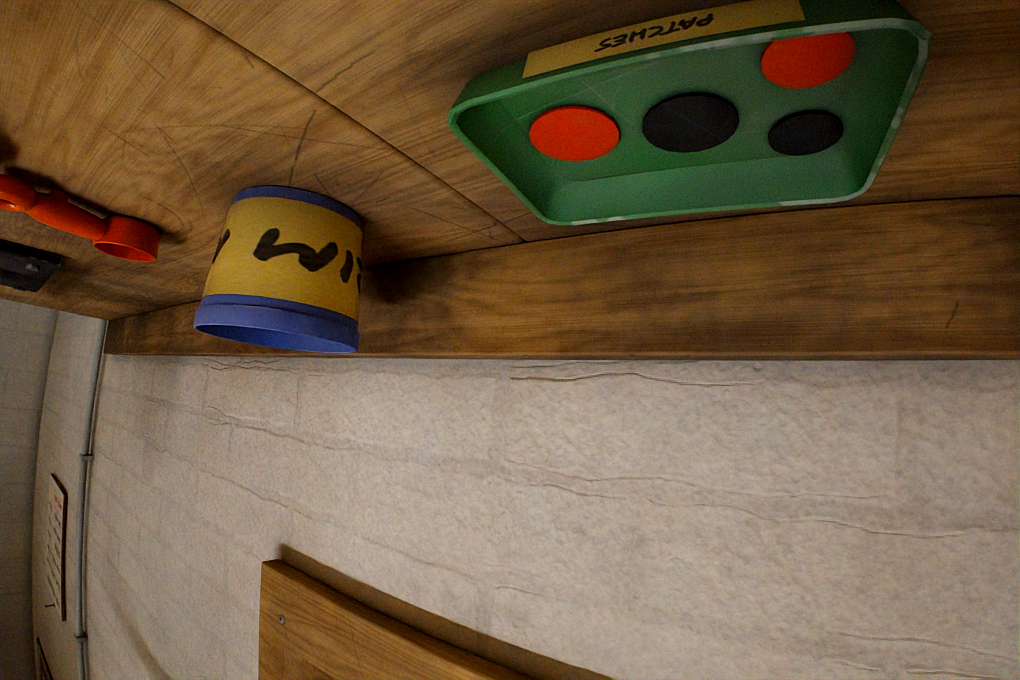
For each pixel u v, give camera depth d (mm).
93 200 229
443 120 156
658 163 166
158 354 599
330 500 355
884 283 165
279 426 412
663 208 177
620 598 223
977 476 148
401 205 231
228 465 457
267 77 133
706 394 220
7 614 1203
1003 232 140
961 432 155
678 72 117
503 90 115
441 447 303
